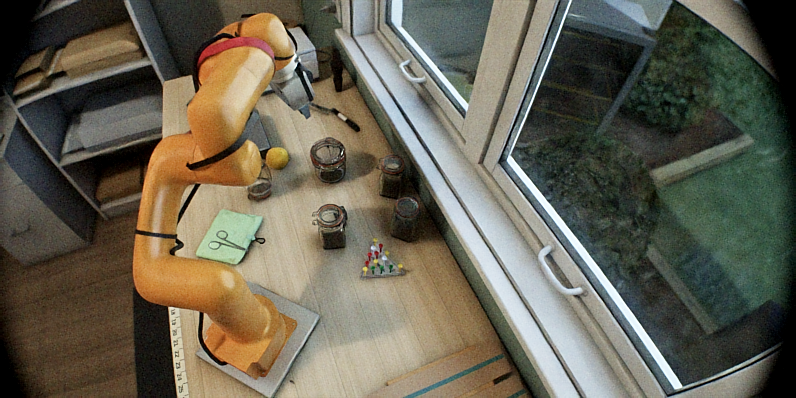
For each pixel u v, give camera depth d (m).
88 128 1.538
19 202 1.429
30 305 1.606
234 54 0.523
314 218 0.940
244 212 0.943
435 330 0.779
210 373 0.704
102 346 1.530
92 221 1.906
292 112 1.188
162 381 1.462
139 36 1.307
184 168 0.530
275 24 0.593
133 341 1.557
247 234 0.881
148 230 0.518
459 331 0.779
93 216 1.932
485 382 0.697
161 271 0.511
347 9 1.092
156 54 1.452
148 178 0.522
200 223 0.917
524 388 0.713
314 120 1.168
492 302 0.766
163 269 0.513
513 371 0.732
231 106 0.473
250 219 0.910
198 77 0.556
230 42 0.545
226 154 0.497
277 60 0.629
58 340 1.521
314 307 0.799
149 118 1.618
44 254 1.722
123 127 1.590
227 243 0.864
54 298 1.644
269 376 0.694
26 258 1.681
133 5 1.243
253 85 0.522
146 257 0.513
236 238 0.874
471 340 0.769
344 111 1.200
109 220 1.940
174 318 0.766
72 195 1.773
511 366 0.738
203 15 1.687
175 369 0.703
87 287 1.695
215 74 0.493
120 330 1.582
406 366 0.732
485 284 0.744
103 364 1.483
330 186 1.006
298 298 0.809
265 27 0.582
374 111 1.176
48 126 1.514
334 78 1.217
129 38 1.366
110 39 1.339
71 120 1.683
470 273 0.831
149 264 0.512
